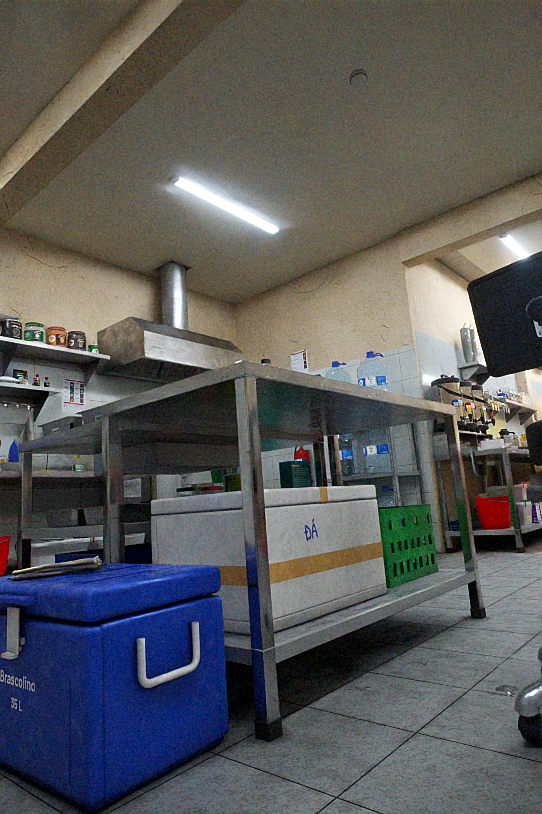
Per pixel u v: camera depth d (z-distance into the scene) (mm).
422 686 1394
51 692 1000
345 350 5192
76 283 4740
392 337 4862
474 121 3483
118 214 4251
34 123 3170
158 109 3176
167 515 1579
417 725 1162
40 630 1047
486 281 1177
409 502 4588
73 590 1000
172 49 2489
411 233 4771
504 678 1408
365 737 1122
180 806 913
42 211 4132
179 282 5135
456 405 4521
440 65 3005
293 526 1453
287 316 5736
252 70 2942
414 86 3145
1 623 1150
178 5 2278
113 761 938
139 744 983
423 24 2733
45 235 4483
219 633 1181
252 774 1003
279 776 988
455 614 2177
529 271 1097
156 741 1011
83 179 3779
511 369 1157
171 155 3594
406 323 4782
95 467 2415
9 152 3389
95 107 2807
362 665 1605
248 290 5941
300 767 1016
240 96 3122
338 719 1225
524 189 4152
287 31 2715
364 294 5110
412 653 1688
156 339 4403
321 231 4759
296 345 5612
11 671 1102
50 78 2895
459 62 2993
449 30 2781
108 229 4462
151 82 2671
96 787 907
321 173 3915
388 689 1390
